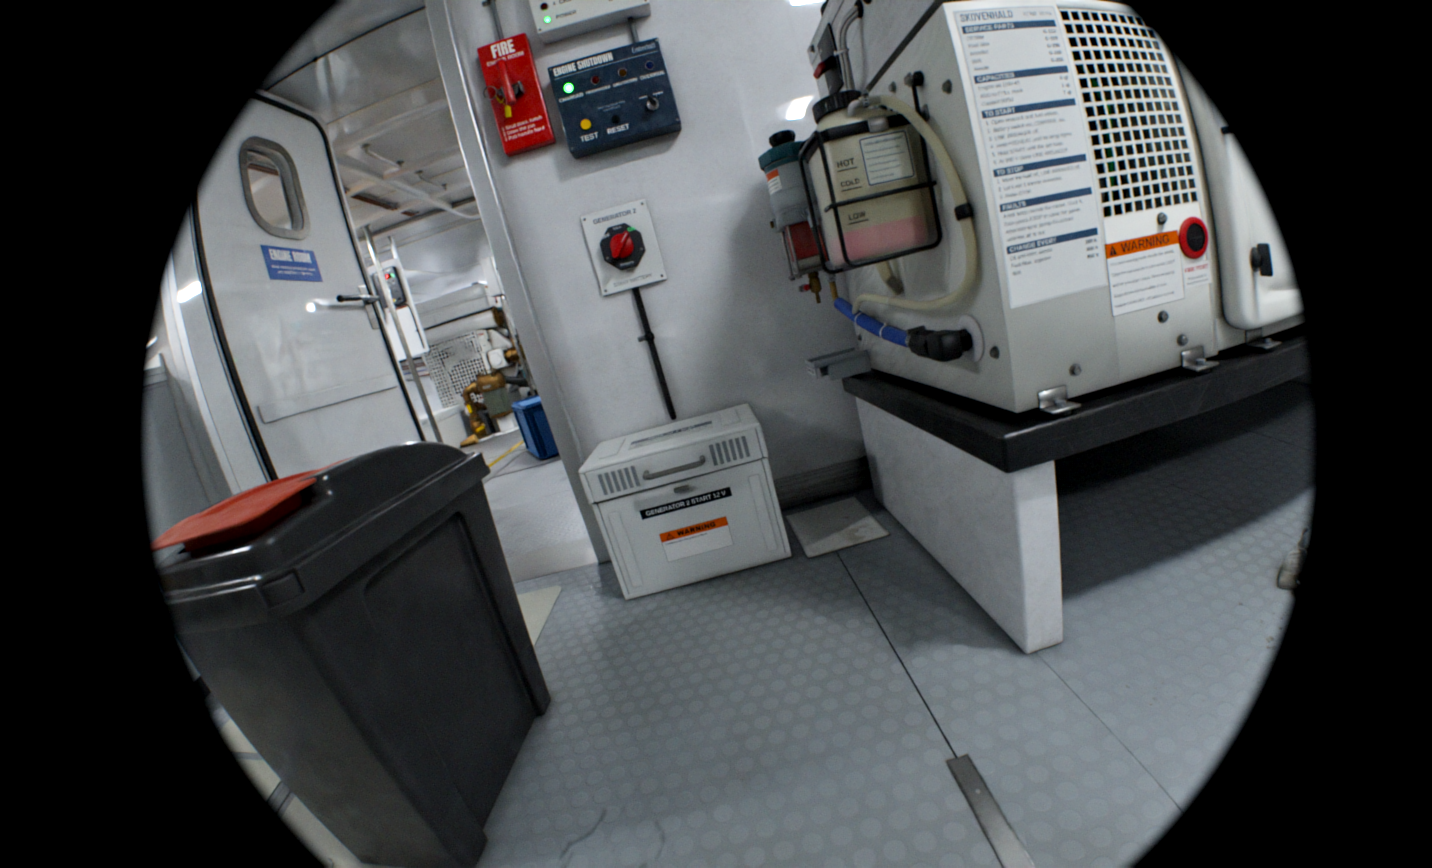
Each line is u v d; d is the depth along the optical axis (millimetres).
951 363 739
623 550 1091
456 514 714
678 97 1128
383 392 2133
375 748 472
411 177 3110
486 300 4900
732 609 990
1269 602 586
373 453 577
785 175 1013
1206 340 595
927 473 897
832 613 897
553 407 1245
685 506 1080
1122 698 558
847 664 765
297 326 1684
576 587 1251
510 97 1021
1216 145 516
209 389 1225
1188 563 736
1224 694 496
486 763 655
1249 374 579
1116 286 571
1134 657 609
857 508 1269
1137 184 543
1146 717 520
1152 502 930
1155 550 795
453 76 1050
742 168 1175
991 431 602
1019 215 545
